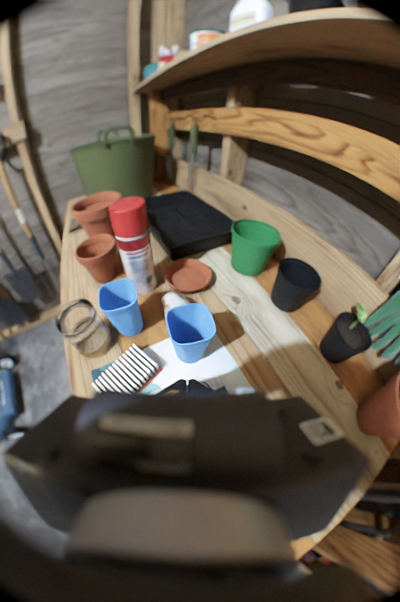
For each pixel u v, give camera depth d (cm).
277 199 53.1
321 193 39.0
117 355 32.4
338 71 11.1
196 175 69.1
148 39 33.7
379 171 18.4
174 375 30.9
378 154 16.8
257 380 31.0
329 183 35.6
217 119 43.5
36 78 27.3
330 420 26.0
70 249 51.8
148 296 41.2
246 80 25.9
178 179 84.0
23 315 107.4
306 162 37.9
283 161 43.8
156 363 32.0
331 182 35.0
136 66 42.6
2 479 52.1
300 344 35.6
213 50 17.3
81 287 42.0
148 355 32.8
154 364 29.3
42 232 91.8
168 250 46.3
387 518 21.7
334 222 39.7
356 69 8.6
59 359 113.0
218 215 58.1
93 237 39.8
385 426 17.8
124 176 59.2
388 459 34.5
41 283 115.3
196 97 55.6
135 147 52.3
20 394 92.2
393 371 27.3
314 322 39.1
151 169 67.7
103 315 37.5
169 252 46.4
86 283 42.9
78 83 41.2
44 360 110.8
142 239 31.1
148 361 30.6
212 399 5.3
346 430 24.4
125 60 40.7
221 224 58.4
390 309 22.7
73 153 48.2
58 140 59.8
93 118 60.5
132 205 26.6
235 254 43.9
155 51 39.1
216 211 58.2
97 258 35.2
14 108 30.5
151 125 68.9
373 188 26.4
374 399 22.5
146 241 32.3
